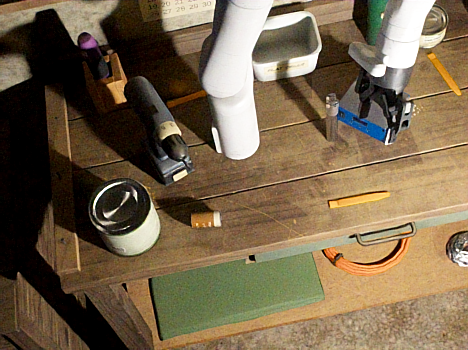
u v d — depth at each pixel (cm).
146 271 155.0
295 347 224.8
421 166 159.3
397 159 160.7
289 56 176.3
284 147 165.1
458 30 175.0
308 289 211.9
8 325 160.5
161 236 158.0
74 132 172.9
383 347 222.1
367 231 164.3
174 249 156.2
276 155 164.3
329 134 161.7
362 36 177.2
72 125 173.9
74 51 175.8
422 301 227.4
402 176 158.6
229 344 227.4
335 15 177.7
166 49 177.5
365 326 225.6
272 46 178.2
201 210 159.9
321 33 178.9
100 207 150.2
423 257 213.8
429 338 221.9
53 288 201.8
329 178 160.3
